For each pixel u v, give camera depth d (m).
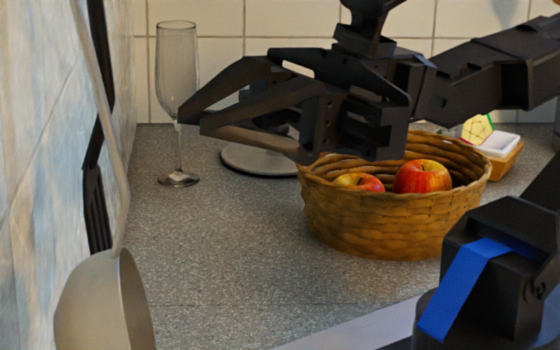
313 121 0.643
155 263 1.167
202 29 1.592
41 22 0.684
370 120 0.629
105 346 0.480
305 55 0.709
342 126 0.685
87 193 0.611
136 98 1.624
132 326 0.558
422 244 1.180
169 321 1.043
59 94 0.767
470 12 1.610
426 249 1.187
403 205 1.147
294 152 0.638
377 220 1.159
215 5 1.580
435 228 1.171
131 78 1.520
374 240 1.179
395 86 0.643
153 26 1.585
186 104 0.640
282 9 1.589
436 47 1.627
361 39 0.663
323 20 1.599
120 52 1.324
